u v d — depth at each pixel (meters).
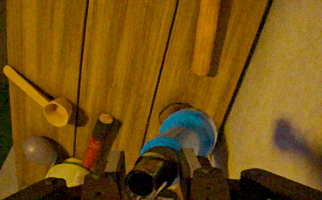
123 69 0.621
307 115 0.380
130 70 0.621
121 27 0.573
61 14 0.560
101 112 0.680
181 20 0.562
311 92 0.380
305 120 0.383
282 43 0.486
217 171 0.137
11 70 0.618
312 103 0.373
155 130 0.702
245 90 0.616
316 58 0.380
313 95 0.374
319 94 0.361
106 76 0.630
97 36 0.583
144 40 0.586
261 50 0.569
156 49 0.595
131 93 0.651
